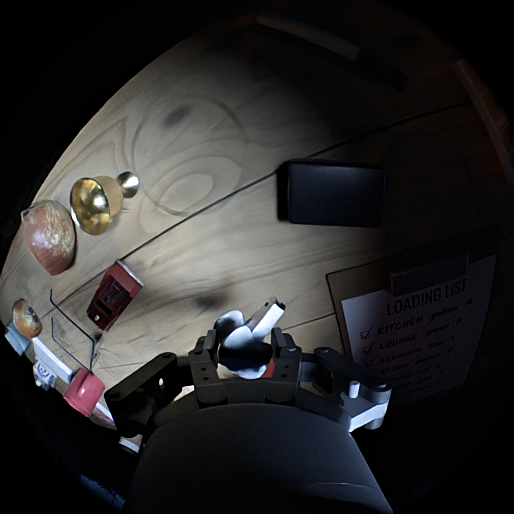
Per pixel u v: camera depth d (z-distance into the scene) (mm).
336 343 312
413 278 237
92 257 304
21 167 1061
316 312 292
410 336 286
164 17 652
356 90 178
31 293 387
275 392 95
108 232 280
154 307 326
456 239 221
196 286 298
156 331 349
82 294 345
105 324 294
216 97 197
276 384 101
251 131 210
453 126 171
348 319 284
